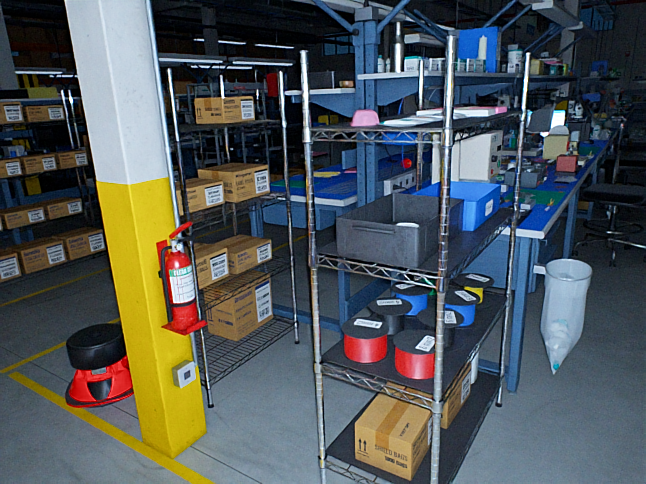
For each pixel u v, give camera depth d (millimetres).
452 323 1702
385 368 1624
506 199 2658
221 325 2756
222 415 2336
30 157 3851
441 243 1297
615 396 2357
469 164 2229
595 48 14339
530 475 1902
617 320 3103
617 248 4434
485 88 3549
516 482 1871
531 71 4351
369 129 1326
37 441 2209
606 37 14117
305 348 2919
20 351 3022
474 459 1995
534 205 2503
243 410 2367
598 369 2584
